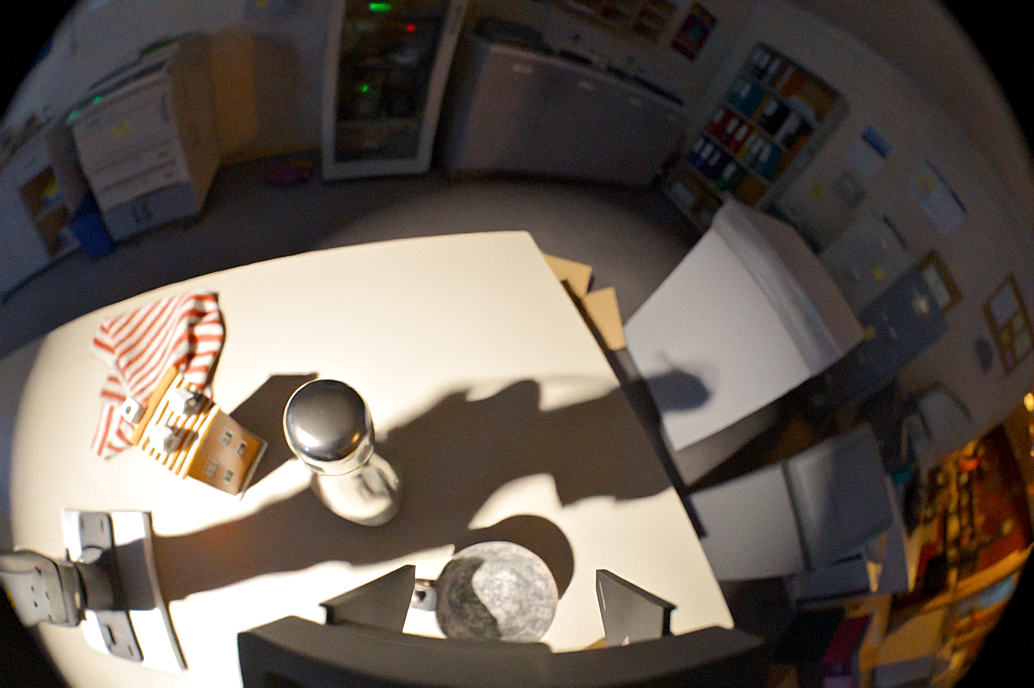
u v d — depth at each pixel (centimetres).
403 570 11.5
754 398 95.3
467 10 135.8
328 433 11.9
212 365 33.1
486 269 55.5
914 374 133.7
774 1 121.1
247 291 40.0
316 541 28.2
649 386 142.4
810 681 58.2
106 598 9.7
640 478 43.3
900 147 99.2
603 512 39.3
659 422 143.6
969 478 185.0
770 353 88.6
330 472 13.1
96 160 52.3
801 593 87.3
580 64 158.2
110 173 63.7
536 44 133.5
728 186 242.8
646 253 216.7
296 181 153.3
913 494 66.2
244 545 24.8
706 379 114.0
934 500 164.3
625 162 231.4
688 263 115.0
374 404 38.3
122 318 28.3
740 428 158.4
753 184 234.4
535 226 192.5
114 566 13.5
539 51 138.0
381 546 30.3
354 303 44.6
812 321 71.8
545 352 49.9
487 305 51.4
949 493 141.3
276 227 137.7
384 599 8.9
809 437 177.7
